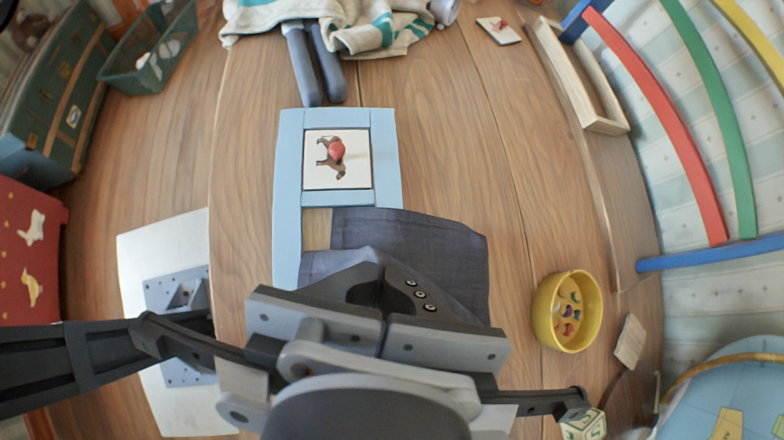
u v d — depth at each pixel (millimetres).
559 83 313
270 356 73
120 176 821
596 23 248
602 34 247
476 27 320
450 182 261
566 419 79
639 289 299
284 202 216
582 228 288
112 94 848
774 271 108
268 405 60
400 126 262
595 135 306
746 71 95
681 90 223
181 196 876
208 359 72
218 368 67
